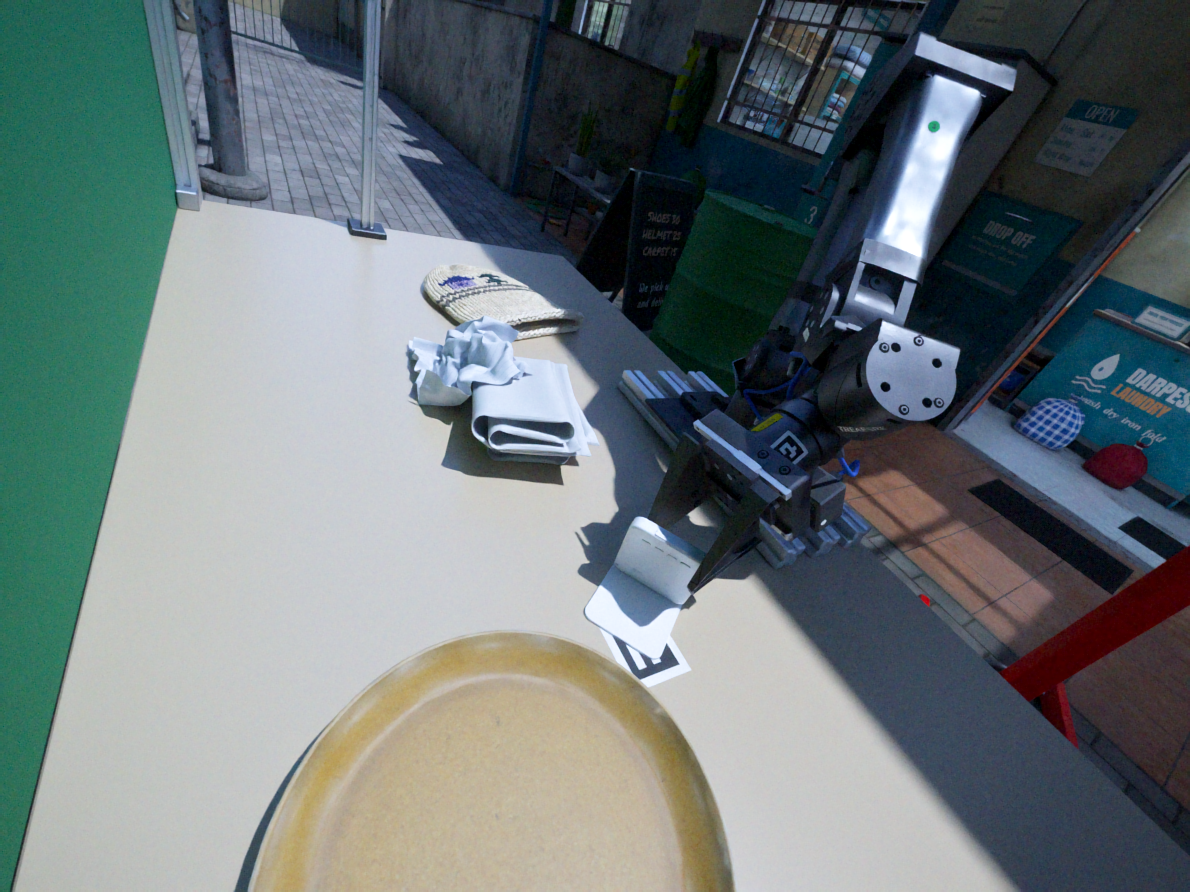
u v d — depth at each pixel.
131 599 0.316
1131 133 2.453
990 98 0.413
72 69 0.373
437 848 0.261
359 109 6.061
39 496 0.267
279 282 0.687
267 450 0.446
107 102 0.455
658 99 5.040
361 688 0.316
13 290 0.259
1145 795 1.399
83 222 0.368
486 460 0.524
